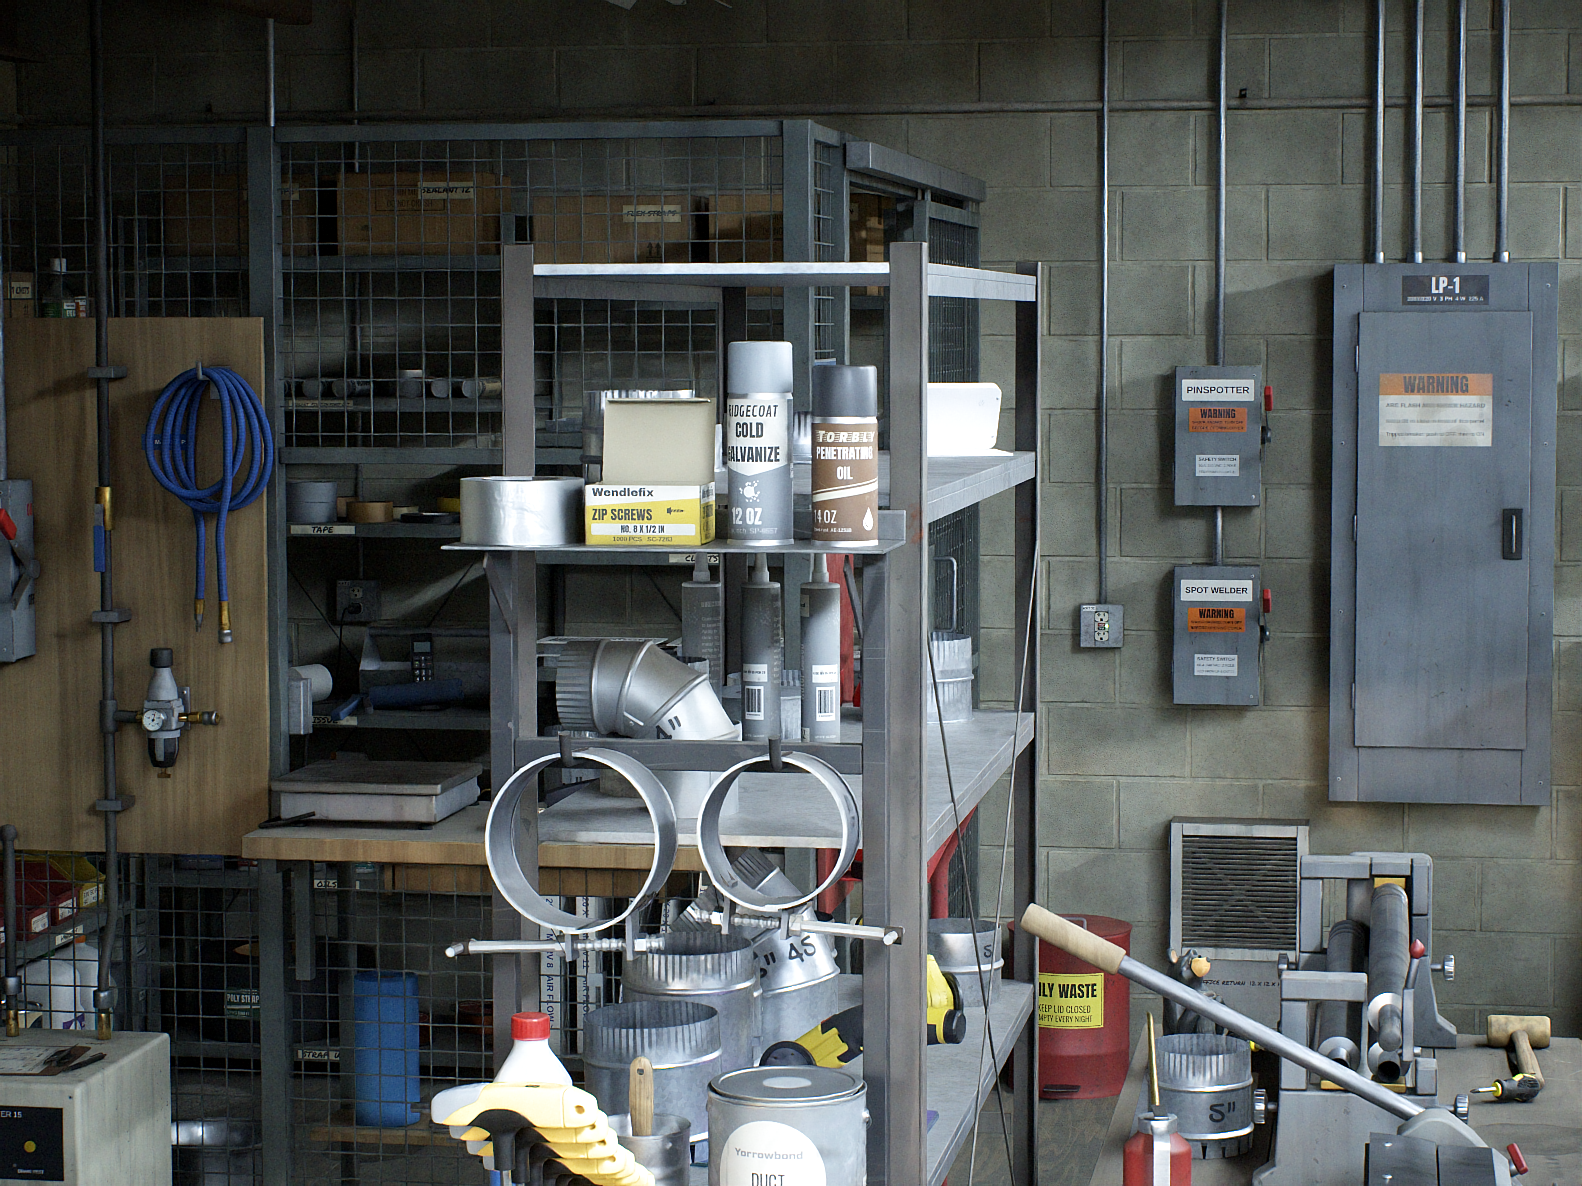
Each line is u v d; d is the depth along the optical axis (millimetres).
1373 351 7878
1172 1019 4480
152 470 6119
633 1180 3048
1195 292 8097
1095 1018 7932
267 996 6267
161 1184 6211
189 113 8471
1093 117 8106
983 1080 4080
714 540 3358
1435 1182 3405
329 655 8548
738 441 3281
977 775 3986
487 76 8359
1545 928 8070
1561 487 7986
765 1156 3225
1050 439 8185
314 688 8250
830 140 6246
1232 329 8088
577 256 7935
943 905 5134
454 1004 8389
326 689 8291
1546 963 8077
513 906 3325
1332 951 4486
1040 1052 7952
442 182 7990
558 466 8381
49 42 8550
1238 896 8095
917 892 3492
